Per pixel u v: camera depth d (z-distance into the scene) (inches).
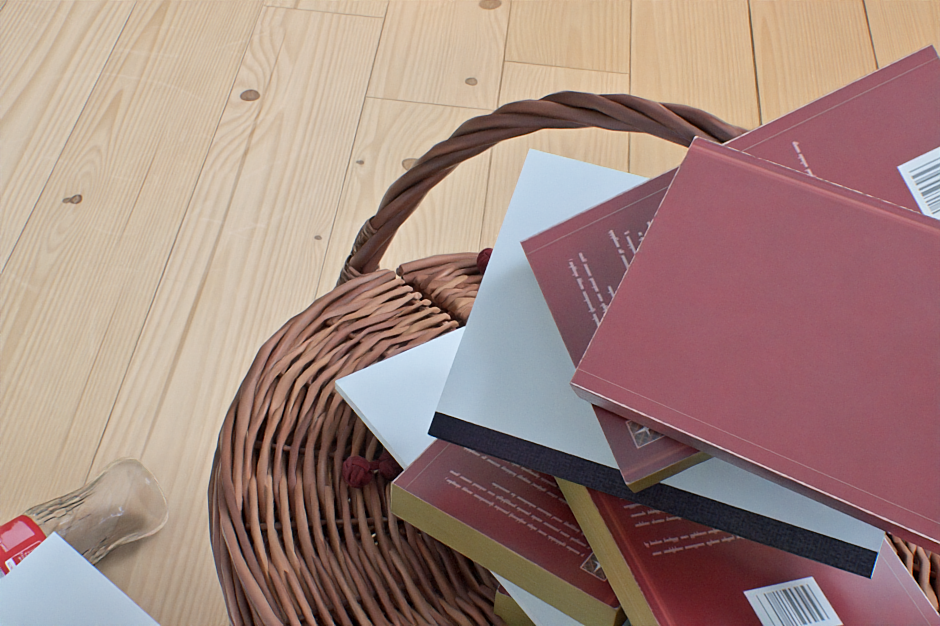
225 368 42.48
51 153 49.42
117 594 34.89
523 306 24.48
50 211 47.18
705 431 21.36
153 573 36.99
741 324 21.76
